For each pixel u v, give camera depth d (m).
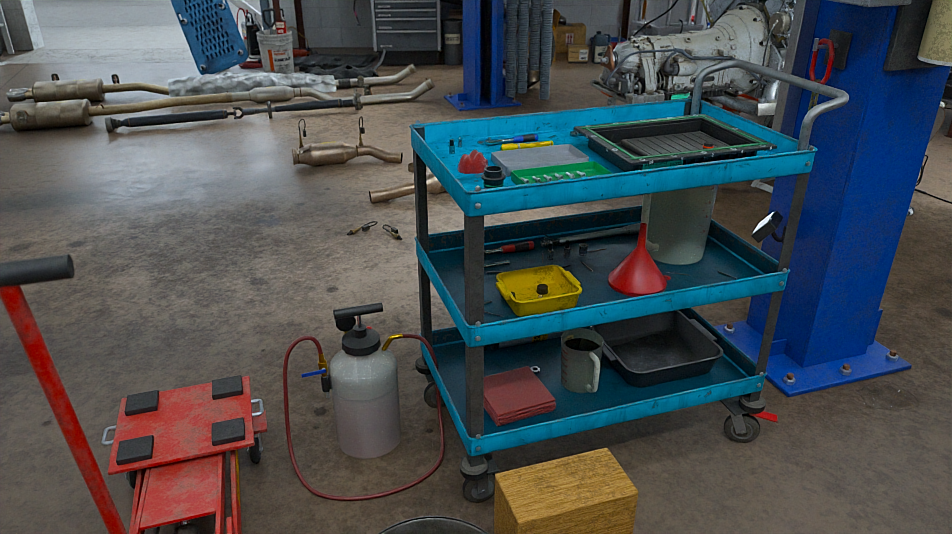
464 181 1.637
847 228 2.161
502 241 2.091
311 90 5.599
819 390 2.304
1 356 2.490
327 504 1.878
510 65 5.337
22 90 5.496
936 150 4.473
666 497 1.896
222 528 1.570
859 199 2.124
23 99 5.439
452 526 1.670
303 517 1.838
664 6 5.651
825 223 2.191
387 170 4.177
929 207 3.655
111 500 1.164
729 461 2.016
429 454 2.045
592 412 1.811
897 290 2.887
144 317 2.719
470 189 1.592
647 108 2.049
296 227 3.458
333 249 3.240
